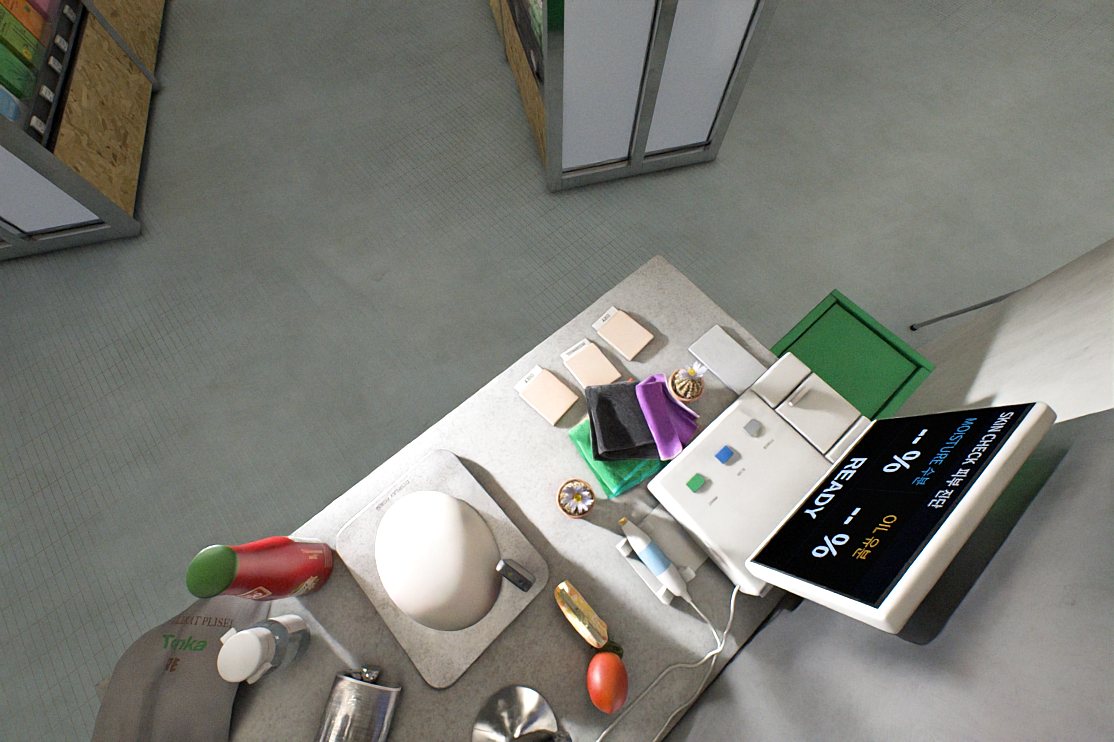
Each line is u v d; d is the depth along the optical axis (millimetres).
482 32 2403
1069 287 940
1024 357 832
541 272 1793
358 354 1648
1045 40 2387
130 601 1327
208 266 1800
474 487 702
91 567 1363
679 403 739
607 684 560
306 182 1978
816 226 1888
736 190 1966
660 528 691
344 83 2238
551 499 712
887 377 924
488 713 597
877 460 582
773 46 2362
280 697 608
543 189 1966
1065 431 479
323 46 2353
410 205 1928
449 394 1587
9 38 1516
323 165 2019
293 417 1552
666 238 1861
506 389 786
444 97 2199
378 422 1546
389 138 2087
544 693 611
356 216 1903
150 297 1742
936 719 326
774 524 639
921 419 591
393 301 1738
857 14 2474
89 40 1828
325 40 2372
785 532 588
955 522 423
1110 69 2295
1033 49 2357
